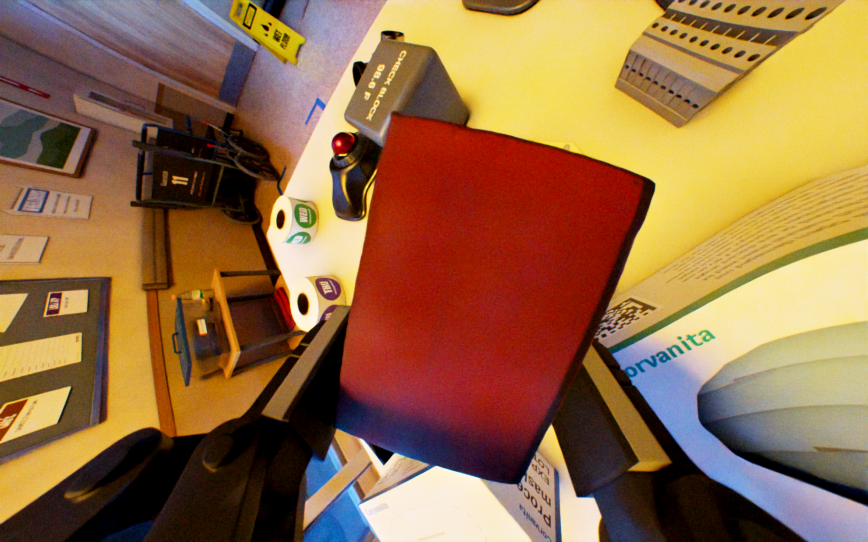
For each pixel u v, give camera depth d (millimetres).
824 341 65
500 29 200
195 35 2168
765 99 109
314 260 379
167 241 1447
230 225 1981
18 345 729
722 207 120
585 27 159
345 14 1507
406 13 268
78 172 1262
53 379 724
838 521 62
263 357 1400
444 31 236
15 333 743
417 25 257
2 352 705
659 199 140
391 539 176
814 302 62
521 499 133
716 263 95
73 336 819
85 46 1814
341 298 324
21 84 1452
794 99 105
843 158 98
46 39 1724
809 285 63
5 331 736
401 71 154
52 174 1172
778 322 66
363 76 178
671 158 135
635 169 147
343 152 277
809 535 65
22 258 880
